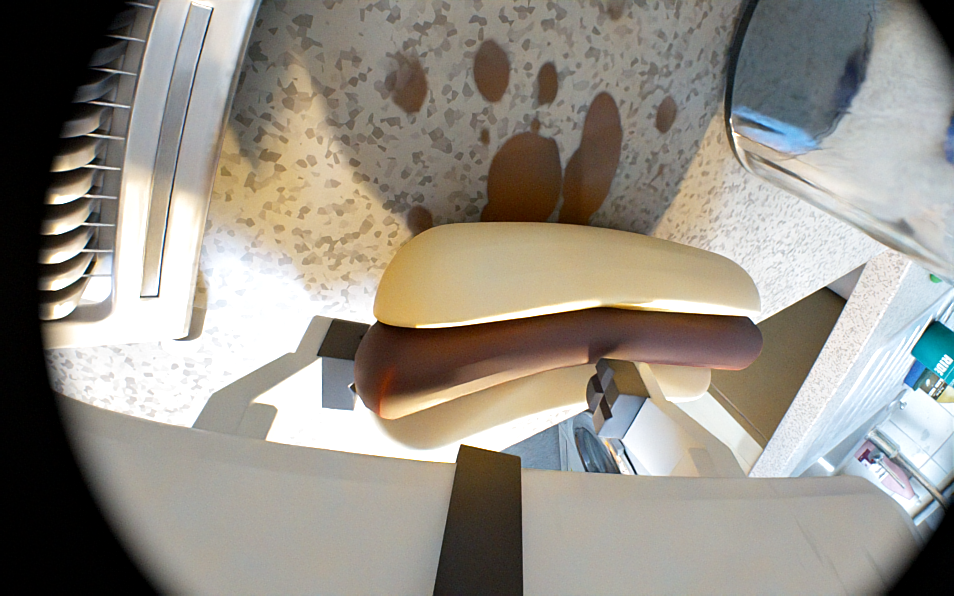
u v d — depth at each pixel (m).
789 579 0.065
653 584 0.060
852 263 0.280
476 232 0.093
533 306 0.093
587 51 0.113
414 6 0.090
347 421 0.152
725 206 0.178
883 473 0.992
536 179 0.129
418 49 0.095
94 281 0.080
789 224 0.210
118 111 0.067
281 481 0.059
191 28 0.060
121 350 0.101
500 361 0.101
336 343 0.100
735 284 0.135
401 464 0.068
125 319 0.079
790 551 0.070
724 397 0.788
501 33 0.101
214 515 0.052
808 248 0.235
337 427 0.152
